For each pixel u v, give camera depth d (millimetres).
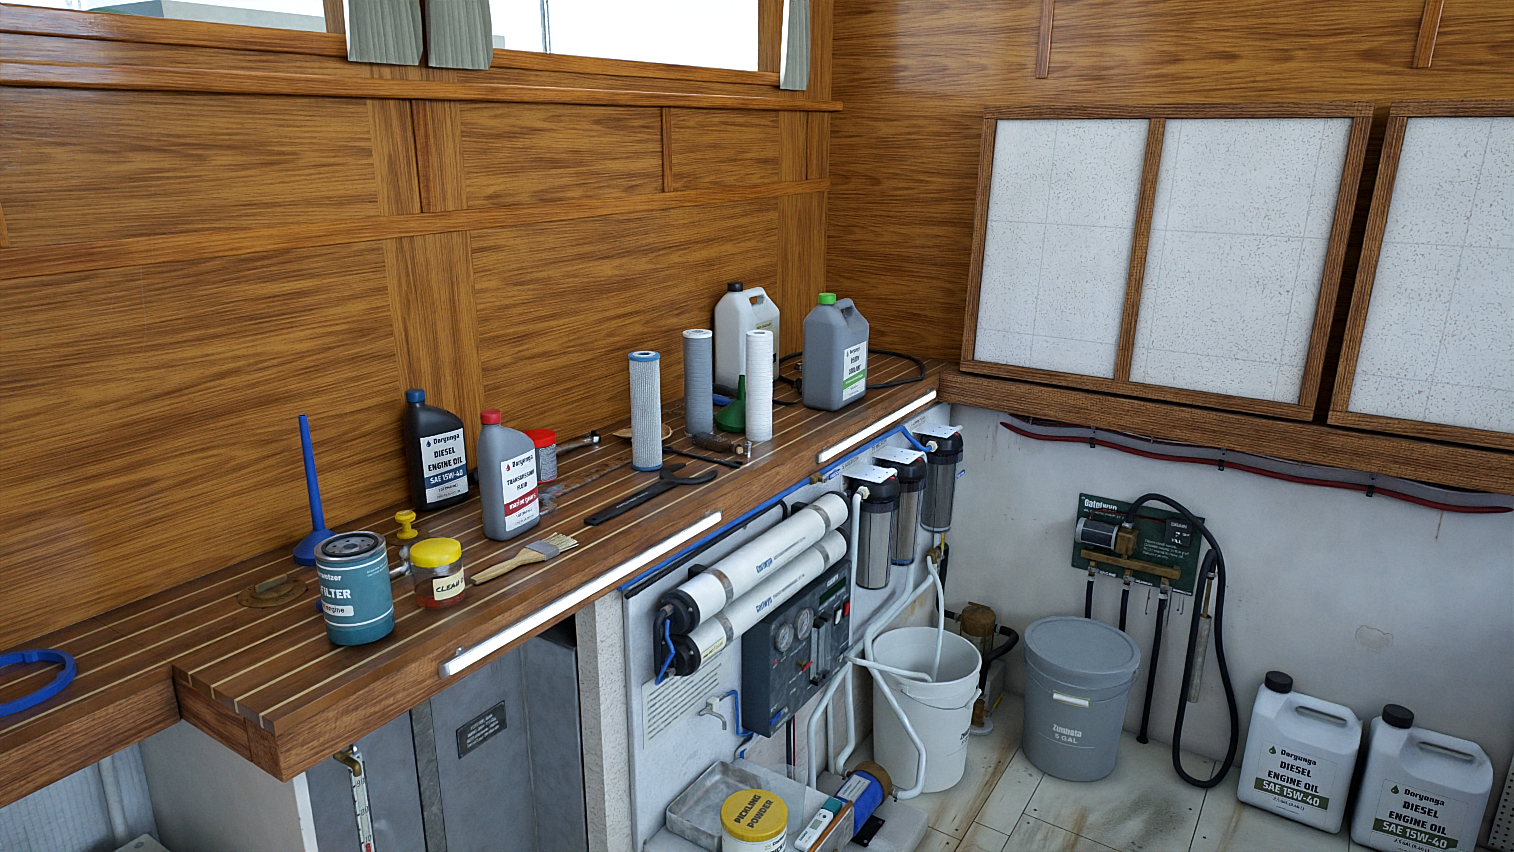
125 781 1483
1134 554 2755
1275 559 2553
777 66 2645
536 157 1967
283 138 1517
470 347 1907
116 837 1446
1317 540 2484
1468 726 2402
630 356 1927
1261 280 2310
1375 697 2504
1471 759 2341
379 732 1568
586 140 2079
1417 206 2114
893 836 2394
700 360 2145
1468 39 2069
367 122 1634
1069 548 2867
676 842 1901
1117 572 2797
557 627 1806
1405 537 2372
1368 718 2526
